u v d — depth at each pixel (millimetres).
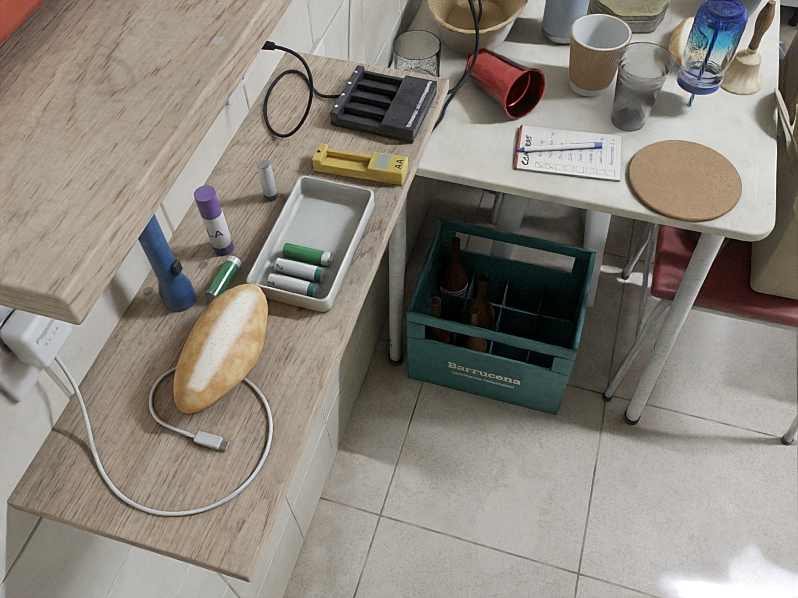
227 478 616
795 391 1828
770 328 1934
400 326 1753
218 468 621
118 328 704
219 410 652
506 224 1791
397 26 1424
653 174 1207
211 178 816
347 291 724
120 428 644
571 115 1305
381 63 1375
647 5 1418
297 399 657
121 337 698
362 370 1826
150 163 294
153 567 912
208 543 585
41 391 620
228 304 665
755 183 1202
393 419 1804
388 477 1719
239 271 741
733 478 1703
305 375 671
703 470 1715
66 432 643
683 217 1154
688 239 1522
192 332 651
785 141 1450
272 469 620
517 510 1669
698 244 1278
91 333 670
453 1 1474
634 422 1769
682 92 1333
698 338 1921
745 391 1830
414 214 2017
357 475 1724
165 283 683
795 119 1457
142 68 329
